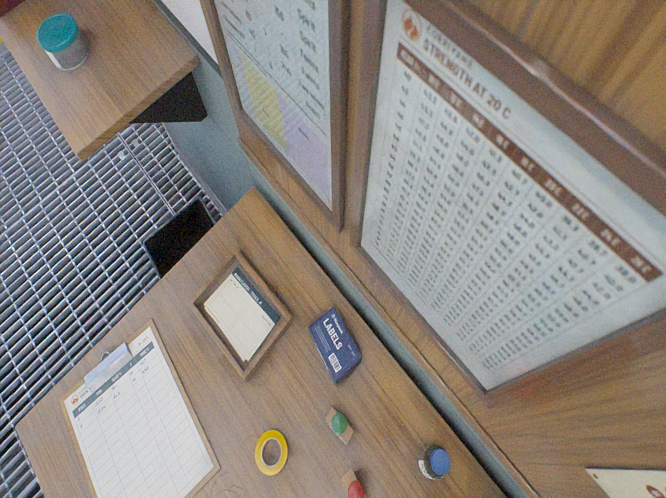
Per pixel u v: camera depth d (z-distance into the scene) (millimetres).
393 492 731
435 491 730
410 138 341
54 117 743
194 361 819
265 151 722
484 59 228
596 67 194
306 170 594
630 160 193
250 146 785
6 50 2356
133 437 764
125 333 842
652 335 241
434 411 779
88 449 757
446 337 520
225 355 793
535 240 289
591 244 251
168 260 1579
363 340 831
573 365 321
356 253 595
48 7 849
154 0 843
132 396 791
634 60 179
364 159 411
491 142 270
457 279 412
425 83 290
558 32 199
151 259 1405
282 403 788
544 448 478
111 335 840
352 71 361
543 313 329
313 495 730
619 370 299
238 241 915
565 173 237
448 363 576
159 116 918
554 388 385
